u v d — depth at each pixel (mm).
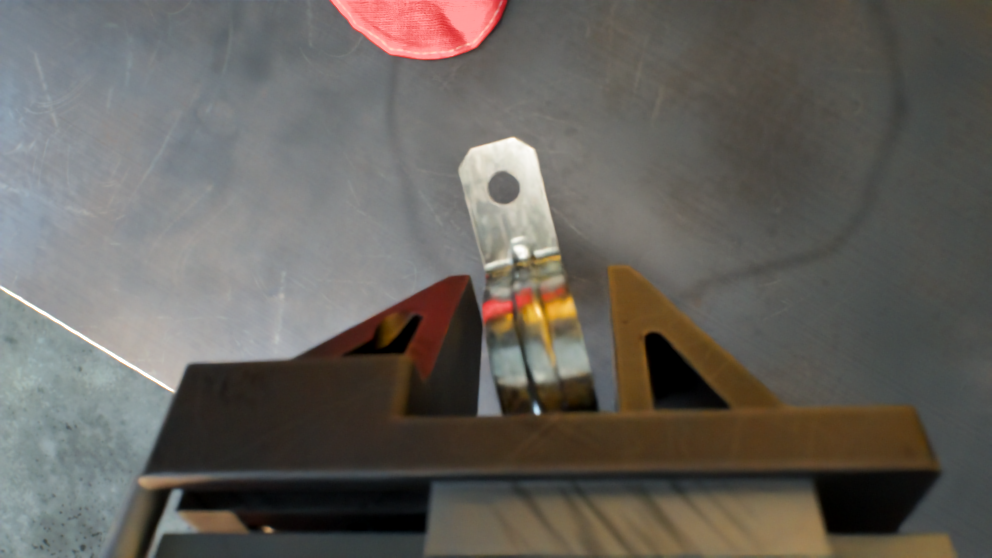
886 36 183
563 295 119
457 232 202
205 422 83
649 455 71
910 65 184
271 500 86
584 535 69
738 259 194
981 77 182
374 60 199
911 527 198
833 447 69
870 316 192
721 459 70
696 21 188
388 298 207
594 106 194
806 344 195
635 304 118
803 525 67
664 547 67
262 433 81
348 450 77
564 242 199
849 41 185
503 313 120
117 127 210
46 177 214
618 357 110
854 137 187
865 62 185
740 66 188
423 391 89
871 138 187
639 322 115
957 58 182
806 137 188
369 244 205
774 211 192
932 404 193
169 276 214
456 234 202
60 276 218
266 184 207
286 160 205
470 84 197
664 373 118
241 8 201
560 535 70
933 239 188
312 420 81
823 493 72
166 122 208
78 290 218
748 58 188
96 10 206
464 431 77
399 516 84
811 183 190
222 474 78
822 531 66
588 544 69
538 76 194
